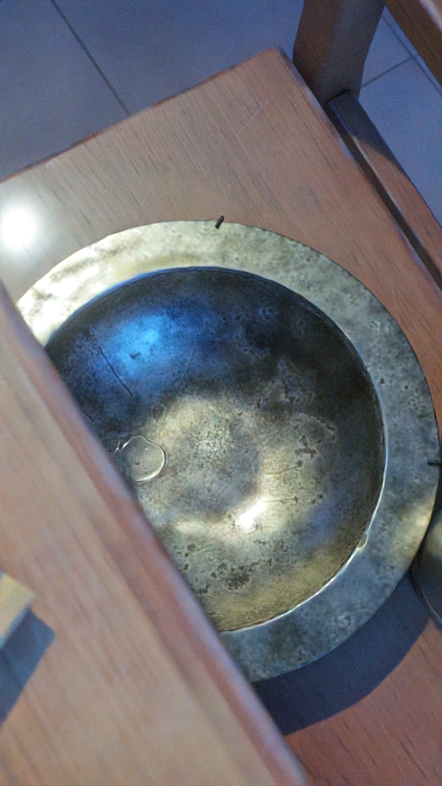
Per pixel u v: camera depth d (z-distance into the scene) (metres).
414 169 1.081
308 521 0.517
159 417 0.542
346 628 0.475
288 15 1.126
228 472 0.535
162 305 0.533
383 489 0.492
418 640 0.517
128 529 0.231
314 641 0.473
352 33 0.560
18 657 0.222
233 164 0.583
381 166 0.607
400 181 0.605
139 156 0.584
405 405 0.503
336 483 0.518
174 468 0.535
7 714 0.219
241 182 0.581
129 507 0.233
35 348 0.243
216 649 0.225
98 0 1.126
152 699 0.220
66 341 0.517
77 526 0.230
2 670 0.221
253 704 0.223
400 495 0.492
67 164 0.581
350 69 0.599
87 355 0.527
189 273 0.523
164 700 0.220
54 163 0.581
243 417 0.543
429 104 1.101
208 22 1.122
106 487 0.233
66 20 1.121
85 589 0.226
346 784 0.499
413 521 0.489
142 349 0.539
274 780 0.218
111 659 0.222
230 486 0.533
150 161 0.583
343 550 0.492
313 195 0.579
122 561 0.229
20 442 0.234
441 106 1.101
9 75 1.100
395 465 0.495
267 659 0.471
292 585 0.494
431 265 0.596
